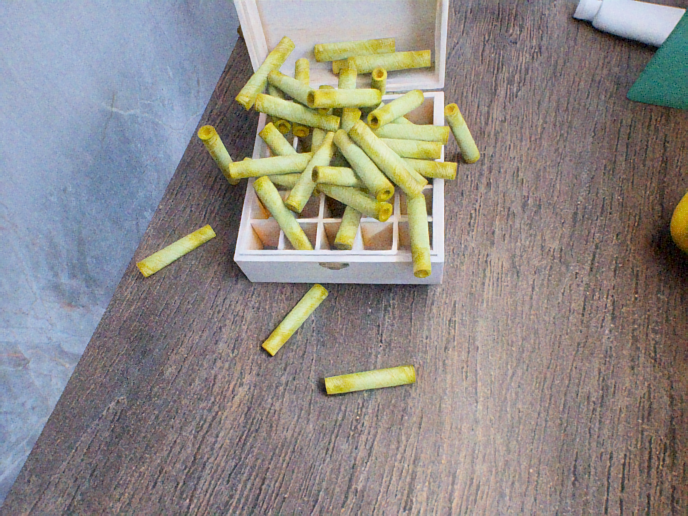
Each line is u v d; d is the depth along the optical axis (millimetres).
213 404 442
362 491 410
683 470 417
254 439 428
